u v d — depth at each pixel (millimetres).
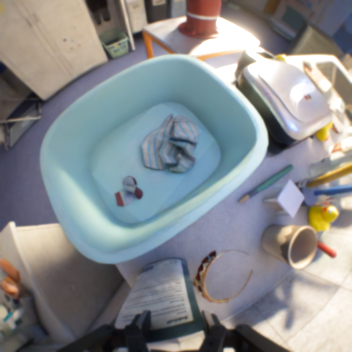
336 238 245
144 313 110
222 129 290
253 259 289
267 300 249
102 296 673
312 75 380
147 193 304
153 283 193
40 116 1302
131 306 148
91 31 901
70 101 1348
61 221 182
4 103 1014
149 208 299
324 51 758
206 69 231
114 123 310
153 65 238
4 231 359
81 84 1392
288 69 240
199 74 245
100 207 273
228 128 274
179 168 278
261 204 310
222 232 299
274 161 327
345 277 141
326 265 209
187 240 295
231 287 278
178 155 287
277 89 225
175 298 149
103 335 62
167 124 308
